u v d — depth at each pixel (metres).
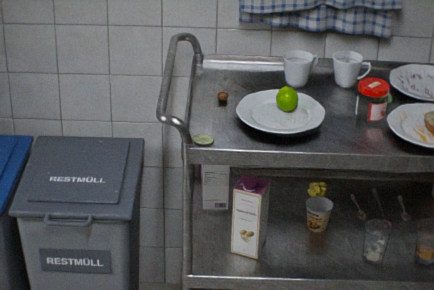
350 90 2.082
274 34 2.261
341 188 2.335
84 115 2.413
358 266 2.034
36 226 2.078
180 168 2.498
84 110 2.404
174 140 2.447
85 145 2.311
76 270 2.151
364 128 1.914
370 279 1.990
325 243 2.113
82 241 2.102
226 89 2.068
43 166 2.211
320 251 2.084
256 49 2.287
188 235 1.899
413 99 2.049
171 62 1.994
